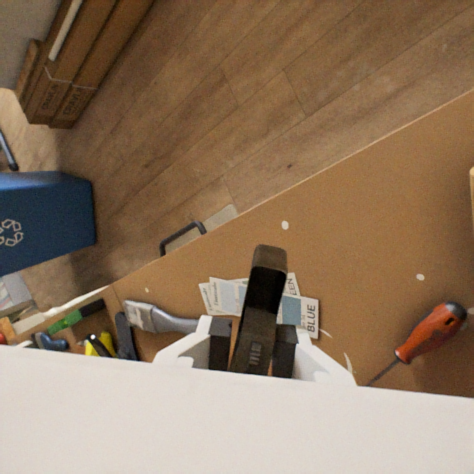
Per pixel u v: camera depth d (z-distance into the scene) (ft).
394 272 0.953
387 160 0.886
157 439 0.225
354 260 1.017
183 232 1.552
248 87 3.735
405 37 2.732
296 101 3.442
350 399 0.274
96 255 6.881
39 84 4.967
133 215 5.710
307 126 3.443
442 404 0.276
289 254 1.155
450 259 0.856
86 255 7.153
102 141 5.699
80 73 4.860
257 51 3.554
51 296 9.051
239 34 3.628
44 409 0.242
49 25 4.334
